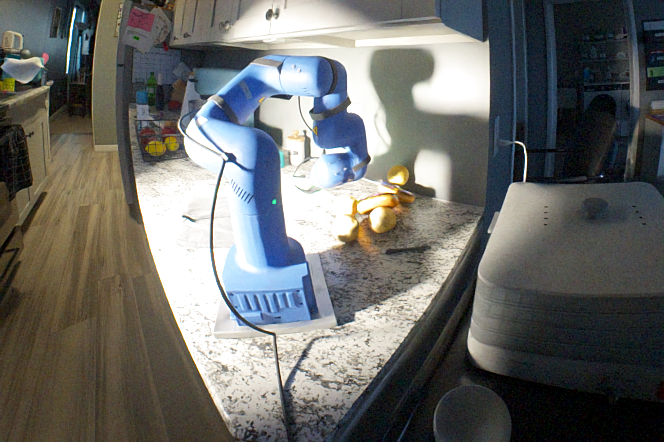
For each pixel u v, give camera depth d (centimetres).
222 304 16.2
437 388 13.9
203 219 32.6
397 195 55.6
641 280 13.2
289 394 8.0
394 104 73.8
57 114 145.5
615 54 412.1
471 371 16.4
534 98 243.0
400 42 74.9
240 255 21.0
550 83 236.2
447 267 34.1
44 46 115.6
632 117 191.2
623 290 13.2
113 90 163.4
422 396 12.6
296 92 42.3
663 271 12.7
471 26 54.4
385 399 11.7
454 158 62.6
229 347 11.0
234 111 34.1
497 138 67.3
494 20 73.4
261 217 22.9
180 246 24.2
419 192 65.3
